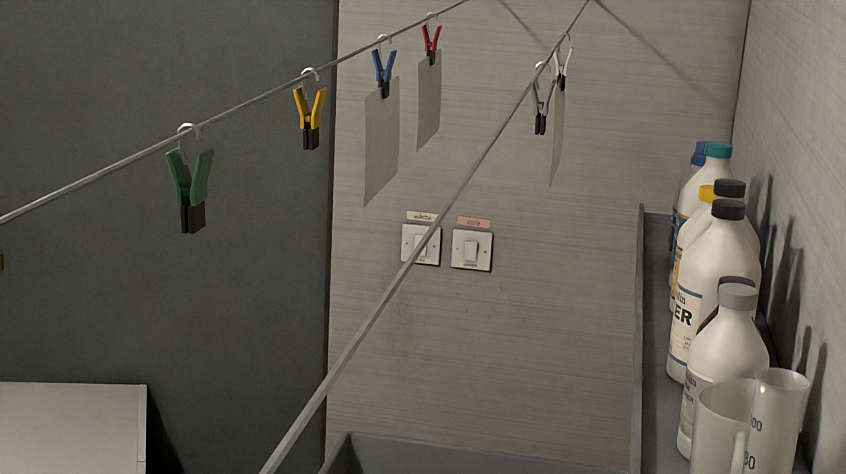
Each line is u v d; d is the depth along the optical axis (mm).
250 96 2387
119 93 2448
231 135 2421
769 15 1741
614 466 2371
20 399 2483
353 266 2367
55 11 2425
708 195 1367
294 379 2556
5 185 2571
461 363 2378
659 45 2110
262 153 2417
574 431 2367
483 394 2387
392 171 1383
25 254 2611
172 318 2577
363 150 2290
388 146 1342
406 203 2303
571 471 2047
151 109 2442
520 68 2177
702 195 1373
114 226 2542
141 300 2581
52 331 2655
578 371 2328
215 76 2390
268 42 2345
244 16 2340
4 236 2609
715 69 2102
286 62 2349
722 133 2132
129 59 2420
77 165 2518
